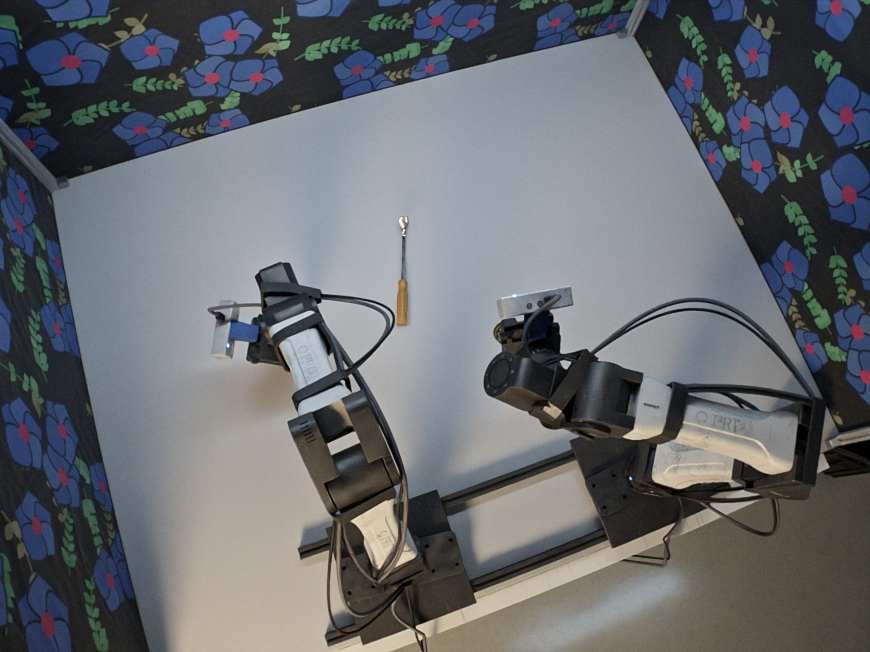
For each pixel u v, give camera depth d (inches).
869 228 38.04
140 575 40.86
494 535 42.88
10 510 29.58
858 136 36.62
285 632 40.38
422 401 45.29
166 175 49.39
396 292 47.55
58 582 31.69
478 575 42.07
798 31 38.28
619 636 70.10
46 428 36.17
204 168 49.72
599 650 69.56
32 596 28.86
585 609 70.80
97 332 45.45
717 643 70.28
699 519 43.96
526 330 29.73
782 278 47.50
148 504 42.21
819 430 26.19
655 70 54.59
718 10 44.57
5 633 25.74
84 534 36.49
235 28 41.16
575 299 48.14
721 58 46.08
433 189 50.19
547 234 49.59
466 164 51.00
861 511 75.50
